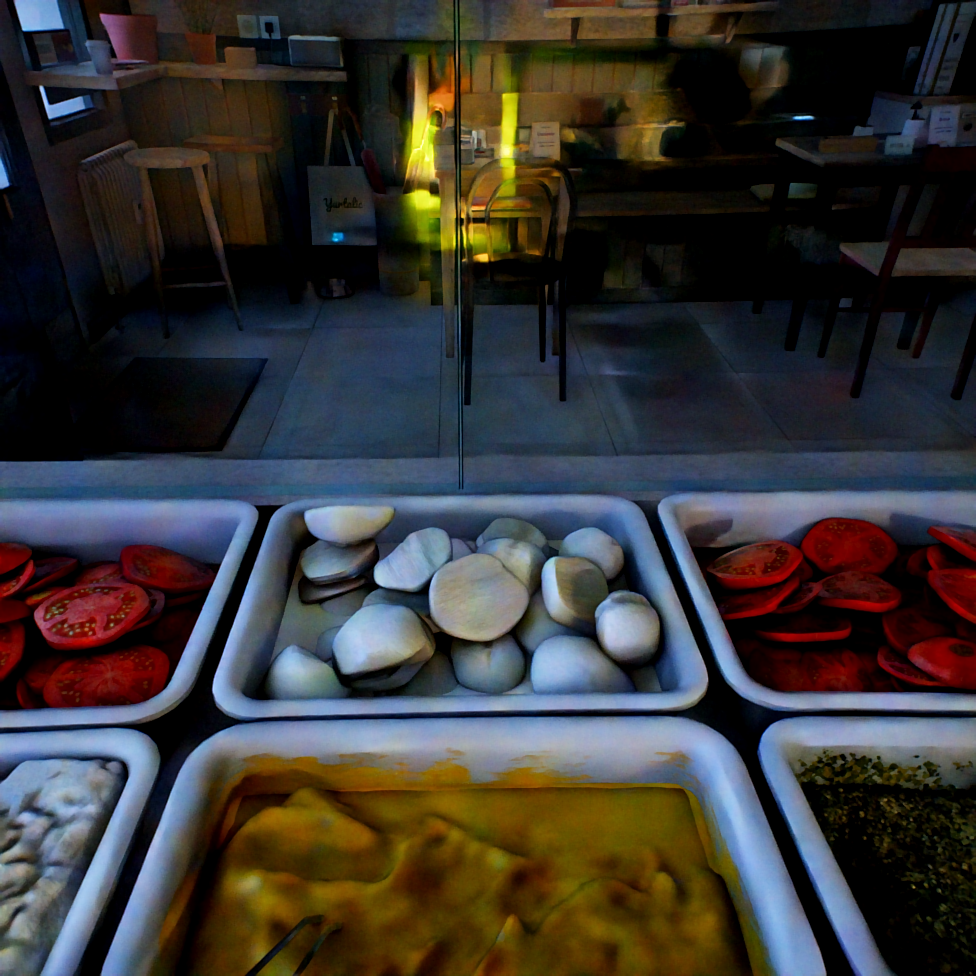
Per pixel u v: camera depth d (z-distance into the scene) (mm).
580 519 734
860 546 709
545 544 695
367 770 500
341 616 652
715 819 470
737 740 577
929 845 479
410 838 464
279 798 500
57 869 428
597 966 402
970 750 503
